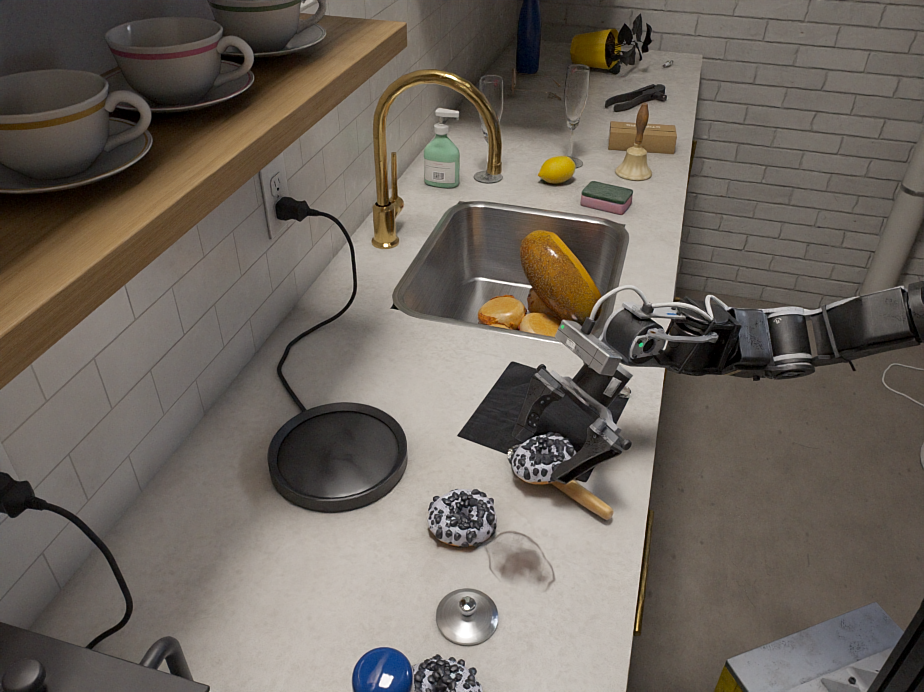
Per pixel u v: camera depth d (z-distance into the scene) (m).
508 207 1.597
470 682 0.737
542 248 1.404
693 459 2.282
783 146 2.610
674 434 2.367
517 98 2.122
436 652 0.796
